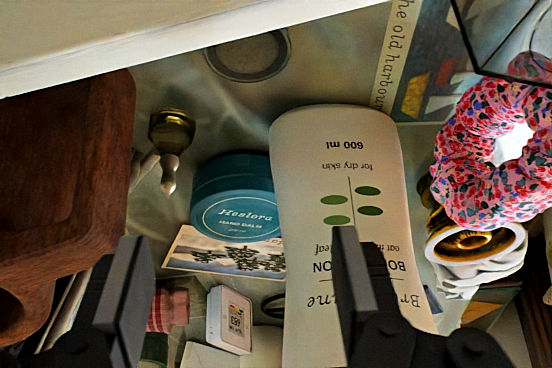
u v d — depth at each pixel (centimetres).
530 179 30.8
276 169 36.5
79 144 25.1
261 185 40.6
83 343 12.3
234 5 13.0
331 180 34.3
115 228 19.3
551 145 29.5
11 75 14.6
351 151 35.5
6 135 21.1
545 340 142.4
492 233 43.7
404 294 30.8
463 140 36.6
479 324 154.9
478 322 153.3
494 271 52.2
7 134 21.1
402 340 12.3
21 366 12.6
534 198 31.2
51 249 18.2
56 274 19.6
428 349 12.7
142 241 15.8
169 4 13.4
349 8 13.6
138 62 14.7
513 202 31.6
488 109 34.6
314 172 34.7
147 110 38.7
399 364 11.7
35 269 19.1
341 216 33.0
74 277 33.1
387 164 35.8
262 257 58.3
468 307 139.3
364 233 32.6
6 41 14.4
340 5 13.4
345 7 13.5
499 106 34.1
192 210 42.3
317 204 33.6
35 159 22.0
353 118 37.1
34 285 20.2
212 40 14.2
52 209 22.5
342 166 34.9
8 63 14.2
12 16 14.6
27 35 14.3
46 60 14.1
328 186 34.1
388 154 36.3
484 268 51.3
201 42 14.2
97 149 19.7
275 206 42.4
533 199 31.3
